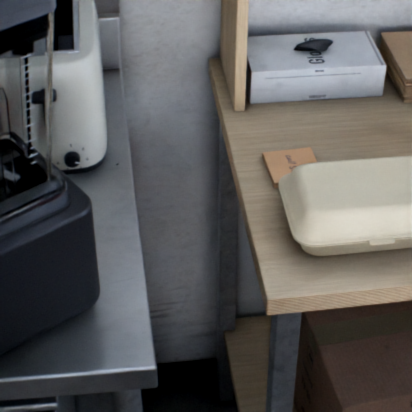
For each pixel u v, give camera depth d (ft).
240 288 6.946
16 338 3.784
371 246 4.417
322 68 5.289
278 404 4.822
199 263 6.721
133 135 5.955
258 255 4.425
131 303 4.147
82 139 4.655
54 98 4.378
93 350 3.928
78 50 4.508
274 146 5.062
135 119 5.884
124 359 3.902
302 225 4.317
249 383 6.584
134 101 5.803
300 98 5.384
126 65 5.637
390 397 5.389
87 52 4.505
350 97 5.444
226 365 7.185
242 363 6.719
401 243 4.441
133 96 5.780
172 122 5.950
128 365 3.879
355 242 4.322
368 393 5.407
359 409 5.373
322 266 4.392
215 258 6.719
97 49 4.598
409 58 5.493
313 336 5.728
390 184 4.457
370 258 4.449
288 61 5.322
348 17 5.719
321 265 4.396
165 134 5.996
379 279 4.346
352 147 5.092
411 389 5.438
